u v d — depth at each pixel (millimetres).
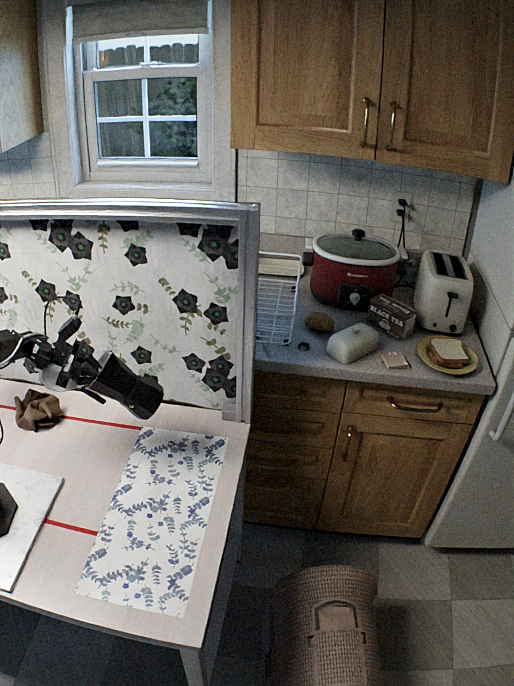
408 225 1703
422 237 1718
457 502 1587
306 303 1624
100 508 1164
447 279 1392
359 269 1486
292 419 1544
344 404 1464
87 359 1138
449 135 1212
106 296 1293
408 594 1695
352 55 1144
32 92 1575
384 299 1500
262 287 1661
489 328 1414
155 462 1290
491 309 1407
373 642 1251
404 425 1471
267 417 1558
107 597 968
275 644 1429
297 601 1374
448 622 1573
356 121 1247
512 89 1079
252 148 1350
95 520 1135
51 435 1358
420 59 1105
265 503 1802
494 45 1022
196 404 1466
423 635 1542
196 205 1068
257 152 1655
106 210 1110
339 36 1114
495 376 1340
